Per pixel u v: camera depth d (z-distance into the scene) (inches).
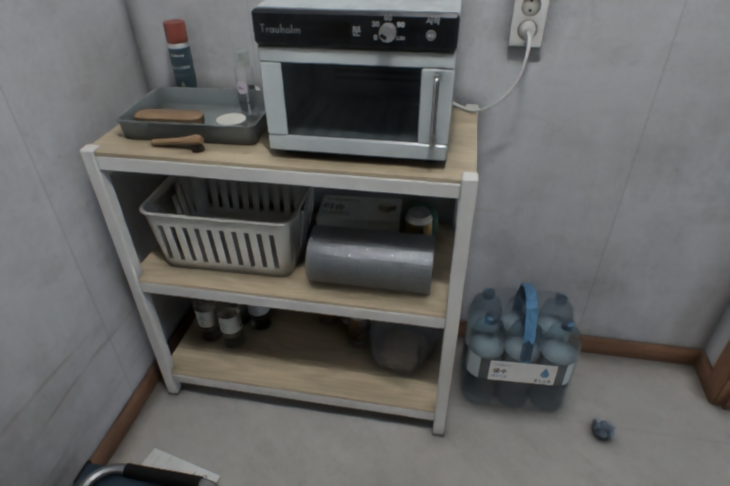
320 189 57.03
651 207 50.99
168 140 41.00
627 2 41.20
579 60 44.37
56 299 43.65
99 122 46.82
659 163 48.29
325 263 50.58
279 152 40.56
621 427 54.81
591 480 50.15
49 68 40.51
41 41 39.48
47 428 44.06
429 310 44.97
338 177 38.26
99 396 50.63
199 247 48.08
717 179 48.14
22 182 39.00
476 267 59.28
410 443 53.70
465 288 61.38
